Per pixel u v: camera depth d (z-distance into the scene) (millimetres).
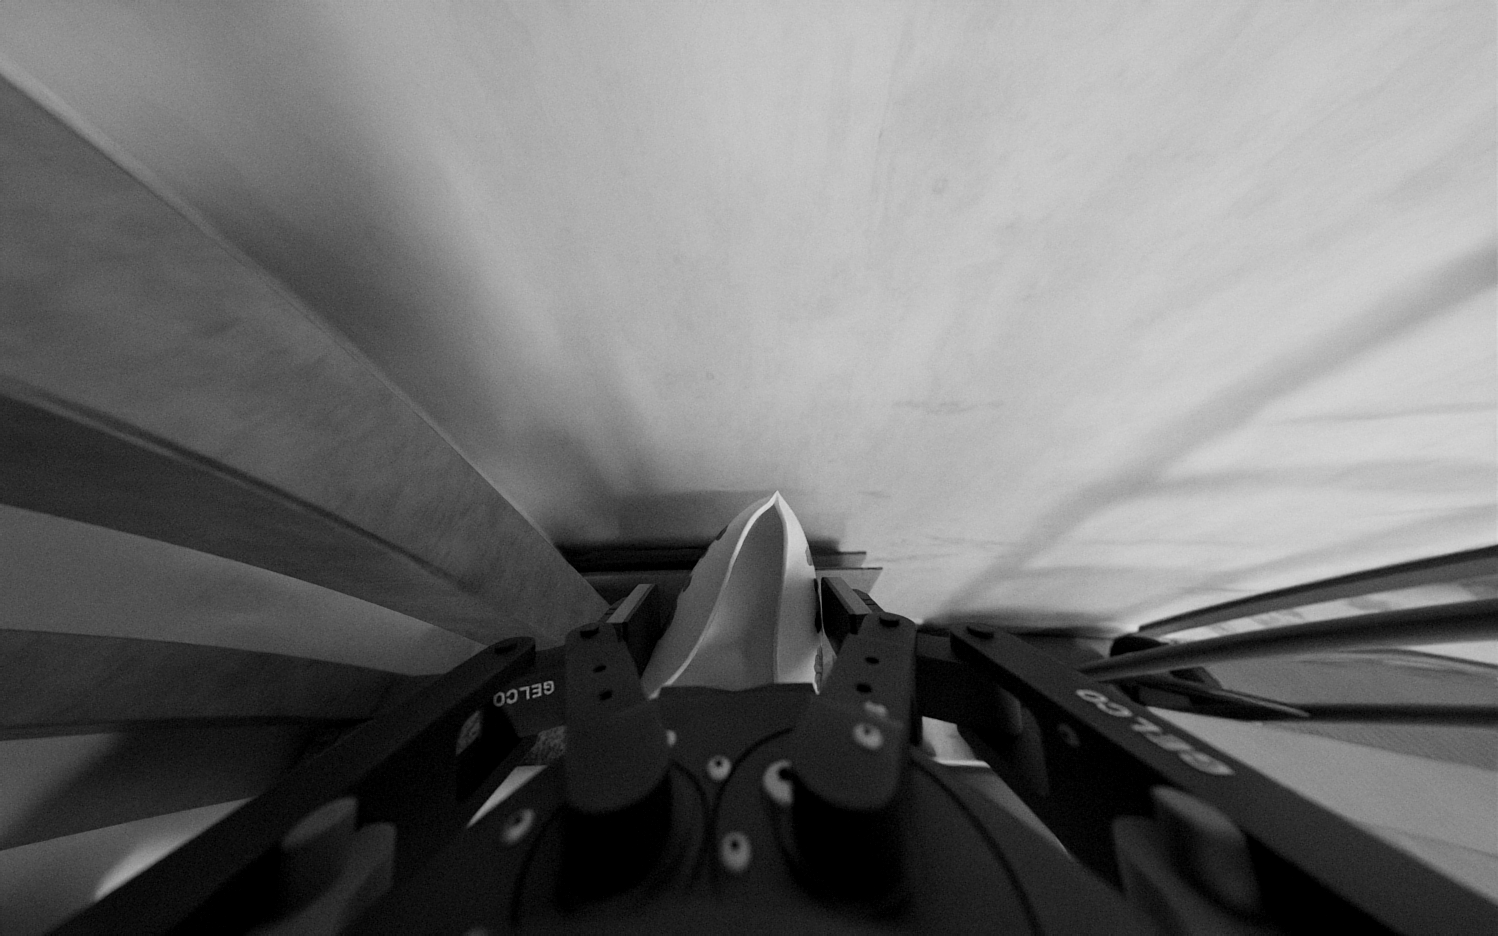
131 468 69
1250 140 281
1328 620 425
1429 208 322
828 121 254
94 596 268
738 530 126
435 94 253
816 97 247
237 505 78
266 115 271
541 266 324
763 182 277
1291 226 320
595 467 540
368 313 364
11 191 60
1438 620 379
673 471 546
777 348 383
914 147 265
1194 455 514
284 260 334
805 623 120
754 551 157
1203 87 260
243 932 50
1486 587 1186
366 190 292
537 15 229
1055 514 629
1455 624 375
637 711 53
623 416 460
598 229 301
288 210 307
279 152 283
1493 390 447
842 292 338
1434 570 701
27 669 221
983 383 418
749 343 379
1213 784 52
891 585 884
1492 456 519
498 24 232
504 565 133
